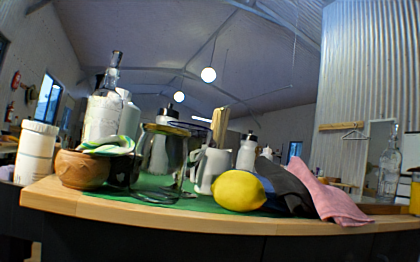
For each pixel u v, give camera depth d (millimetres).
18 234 315
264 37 5201
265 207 474
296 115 7871
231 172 426
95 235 334
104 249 337
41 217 331
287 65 5878
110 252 340
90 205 290
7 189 313
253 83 7684
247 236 422
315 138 3414
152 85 11167
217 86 9153
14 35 2774
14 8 2525
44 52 4092
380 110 2486
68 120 7689
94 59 7009
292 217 447
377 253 565
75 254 321
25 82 3586
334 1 3426
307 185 501
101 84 10277
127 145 420
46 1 2961
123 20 4797
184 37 5972
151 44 6284
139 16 4698
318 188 483
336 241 503
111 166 409
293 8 4008
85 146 393
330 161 3076
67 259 316
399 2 2327
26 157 362
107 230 341
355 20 3000
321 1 3568
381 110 2460
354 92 2891
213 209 412
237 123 11926
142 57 7244
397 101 2293
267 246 437
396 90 2316
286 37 4870
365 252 544
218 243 403
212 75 5592
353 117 2850
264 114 9798
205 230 343
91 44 5866
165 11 4586
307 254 472
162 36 5795
